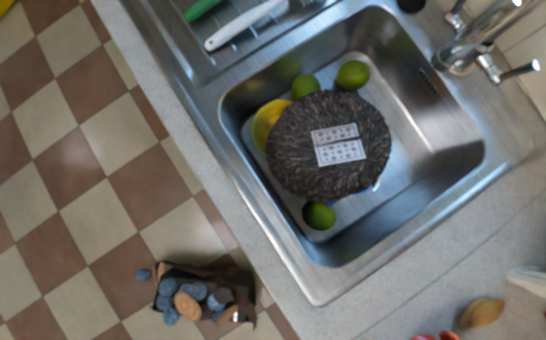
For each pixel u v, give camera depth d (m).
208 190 0.505
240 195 0.503
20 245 1.384
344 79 0.629
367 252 0.491
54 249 1.382
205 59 0.531
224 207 0.502
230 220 0.500
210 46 0.518
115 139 1.431
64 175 1.416
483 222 0.496
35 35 1.491
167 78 0.520
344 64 0.635
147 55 0.529
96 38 1.483
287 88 0.669
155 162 1.419
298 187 0.526
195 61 0.531
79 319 1.349
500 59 0.524
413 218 0.496
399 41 0.561
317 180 0.493
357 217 0.647
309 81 0.617
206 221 1.391
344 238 0.603
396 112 0.668
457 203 0.496
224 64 0.530
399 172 0.655
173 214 1.395
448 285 0.486
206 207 1.397
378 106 0.670
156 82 0.523
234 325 1.345
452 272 0.488
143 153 1.423
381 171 0.505
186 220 1.392
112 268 1.373
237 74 0.521
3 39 1.493
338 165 0.499
